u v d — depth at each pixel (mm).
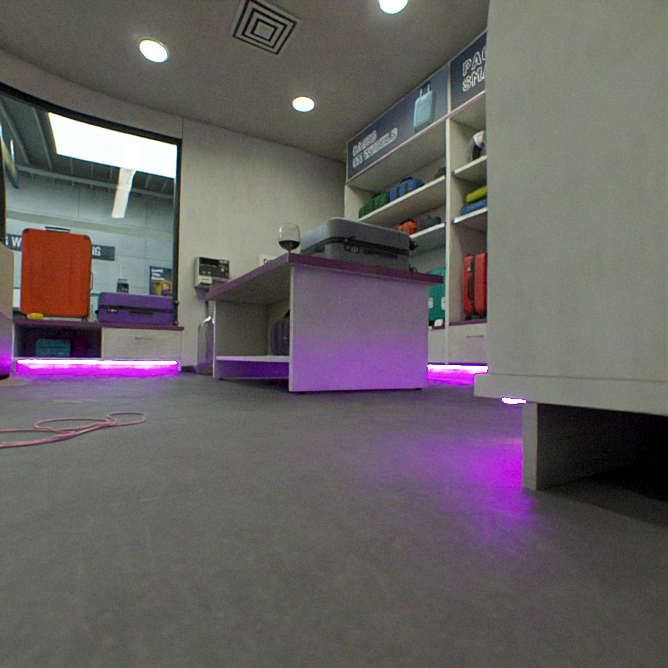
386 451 651
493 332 520
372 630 219
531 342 475
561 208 447
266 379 2765
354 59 3452
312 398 1487
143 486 461
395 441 732
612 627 233
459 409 1231
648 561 307
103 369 3410
